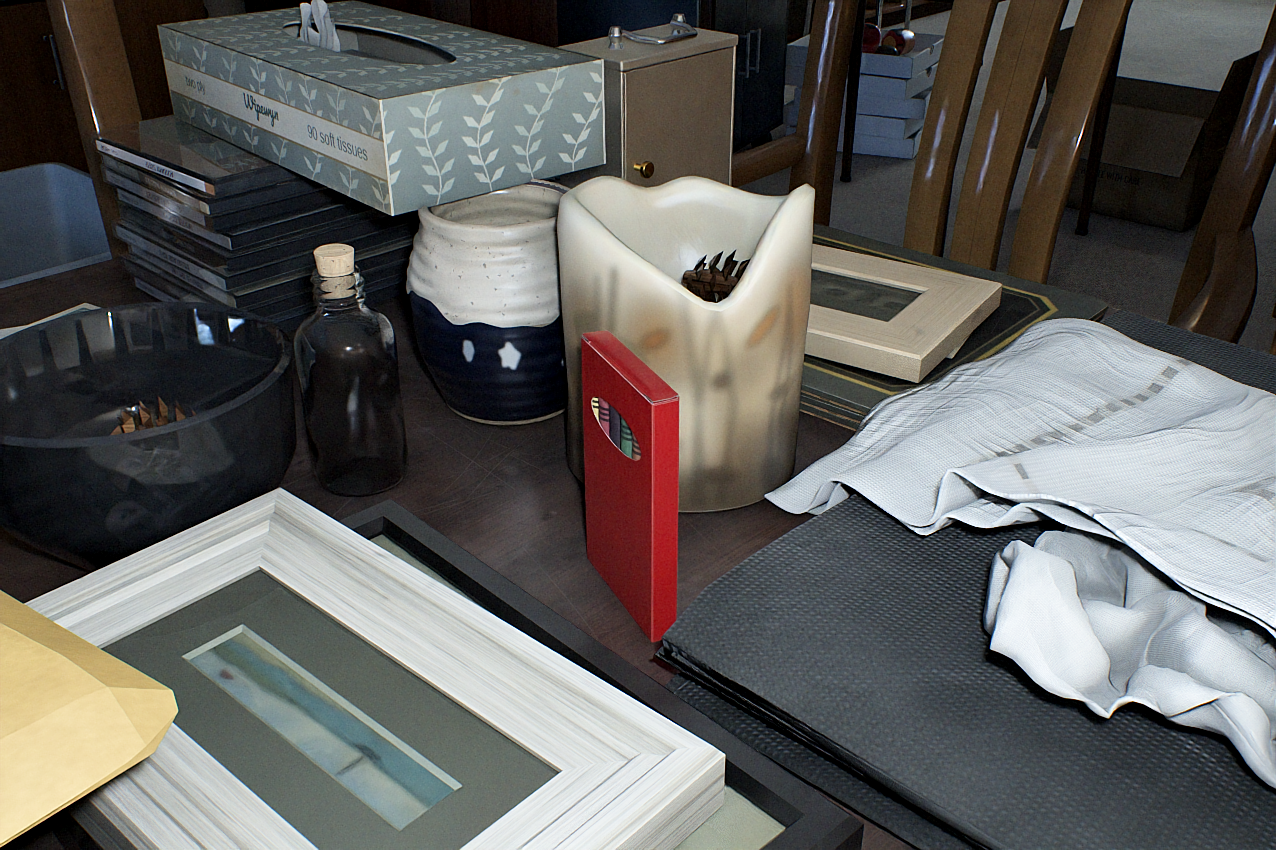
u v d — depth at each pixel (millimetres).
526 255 512
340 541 403
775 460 495
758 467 489
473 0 3584
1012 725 347
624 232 514
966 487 409
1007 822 317
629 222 515
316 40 636
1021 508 383
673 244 525
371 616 374
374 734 339
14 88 2691
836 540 425
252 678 360
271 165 600
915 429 510
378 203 528
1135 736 344
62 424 544
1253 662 321
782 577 404
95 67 770
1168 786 328
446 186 535
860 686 360
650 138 690
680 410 466
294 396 584
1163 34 5175
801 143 1219
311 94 543
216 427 557
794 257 456
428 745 333
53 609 373
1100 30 1019
